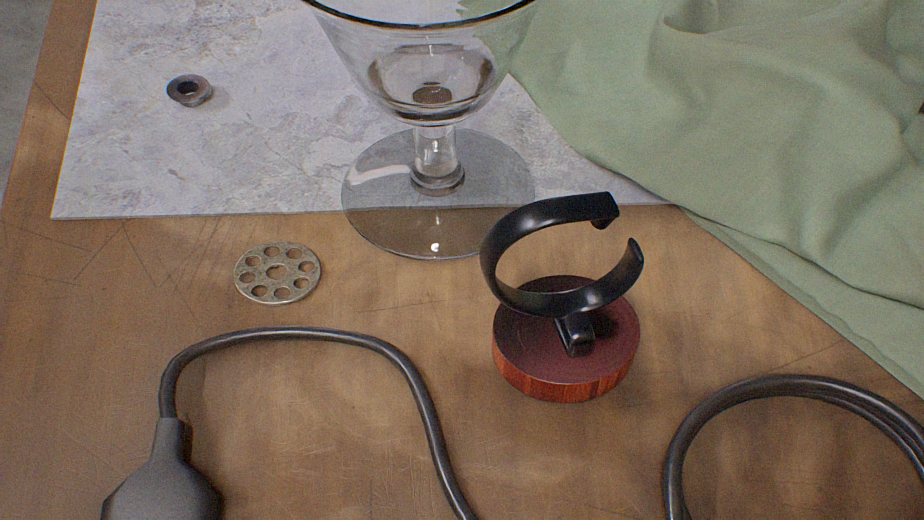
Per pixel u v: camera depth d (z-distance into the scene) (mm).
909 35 491
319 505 377
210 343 404
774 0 510
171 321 419
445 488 376
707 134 433
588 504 377
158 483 363
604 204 320
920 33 491
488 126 470
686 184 432
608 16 502
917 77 457
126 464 386
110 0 514
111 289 427
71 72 492
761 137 432
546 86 472
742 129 433
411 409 397
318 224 444
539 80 473
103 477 383
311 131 469
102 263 434
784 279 427
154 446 374
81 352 411
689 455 387
